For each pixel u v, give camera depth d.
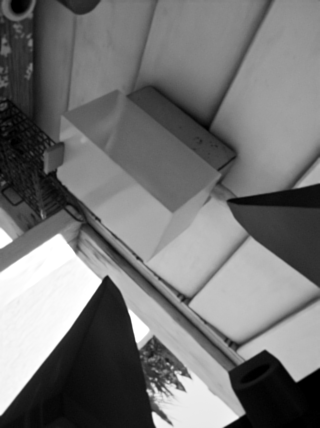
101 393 0.093
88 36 0.436
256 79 0.325
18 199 0.677
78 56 0.465
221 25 0.324
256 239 0.142
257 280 0.471
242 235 0.457
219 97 0.372
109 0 0.389
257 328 0.539
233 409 0.661
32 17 0.457
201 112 0.395
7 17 0.404
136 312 0.714
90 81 0.479
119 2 0.383
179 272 0.587
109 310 0.127
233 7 0.308
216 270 0.531
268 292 0.472
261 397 0.057
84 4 0.309
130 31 0.397
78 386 0.085
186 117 0.390
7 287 0.626
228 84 0.358
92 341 0.103
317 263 0.110
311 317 0.435
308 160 0.344
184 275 0.583
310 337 0.458
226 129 0.375
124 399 0.103
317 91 0.299
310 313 0.432
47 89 0.557
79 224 0.670
